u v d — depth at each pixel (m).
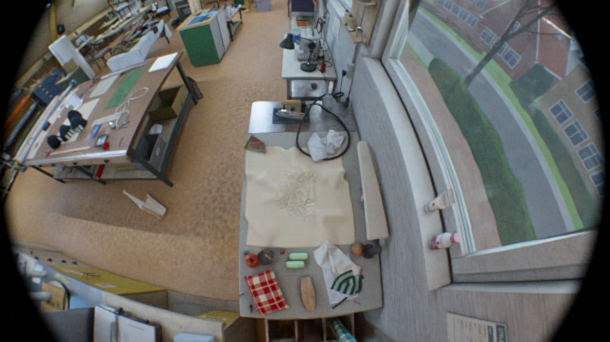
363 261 0.913
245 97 2.660
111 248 1.548
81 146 1.181
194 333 0.680
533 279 0.200
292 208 1.023
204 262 1.641
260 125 1.293
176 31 4.184
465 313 0.314
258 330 1.369
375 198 0.900
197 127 2.396
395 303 0.694
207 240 1.748
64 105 1.523
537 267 0.190
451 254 0.473
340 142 1.230
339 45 1.598
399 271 0.712
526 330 0.149
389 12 0.700
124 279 1.259
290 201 1.032
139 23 2.841
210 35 2.563
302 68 1.793
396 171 0.801
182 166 2.118
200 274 1.579
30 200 1.595
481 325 0.250
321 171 1.136
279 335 1.325
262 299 0.741
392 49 0.818
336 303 0.810
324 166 1.159
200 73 2.989
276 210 1.028
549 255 0.171
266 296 0.749
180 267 1.585
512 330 0.176
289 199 1.040
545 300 0.137
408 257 0.658
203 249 1.701
